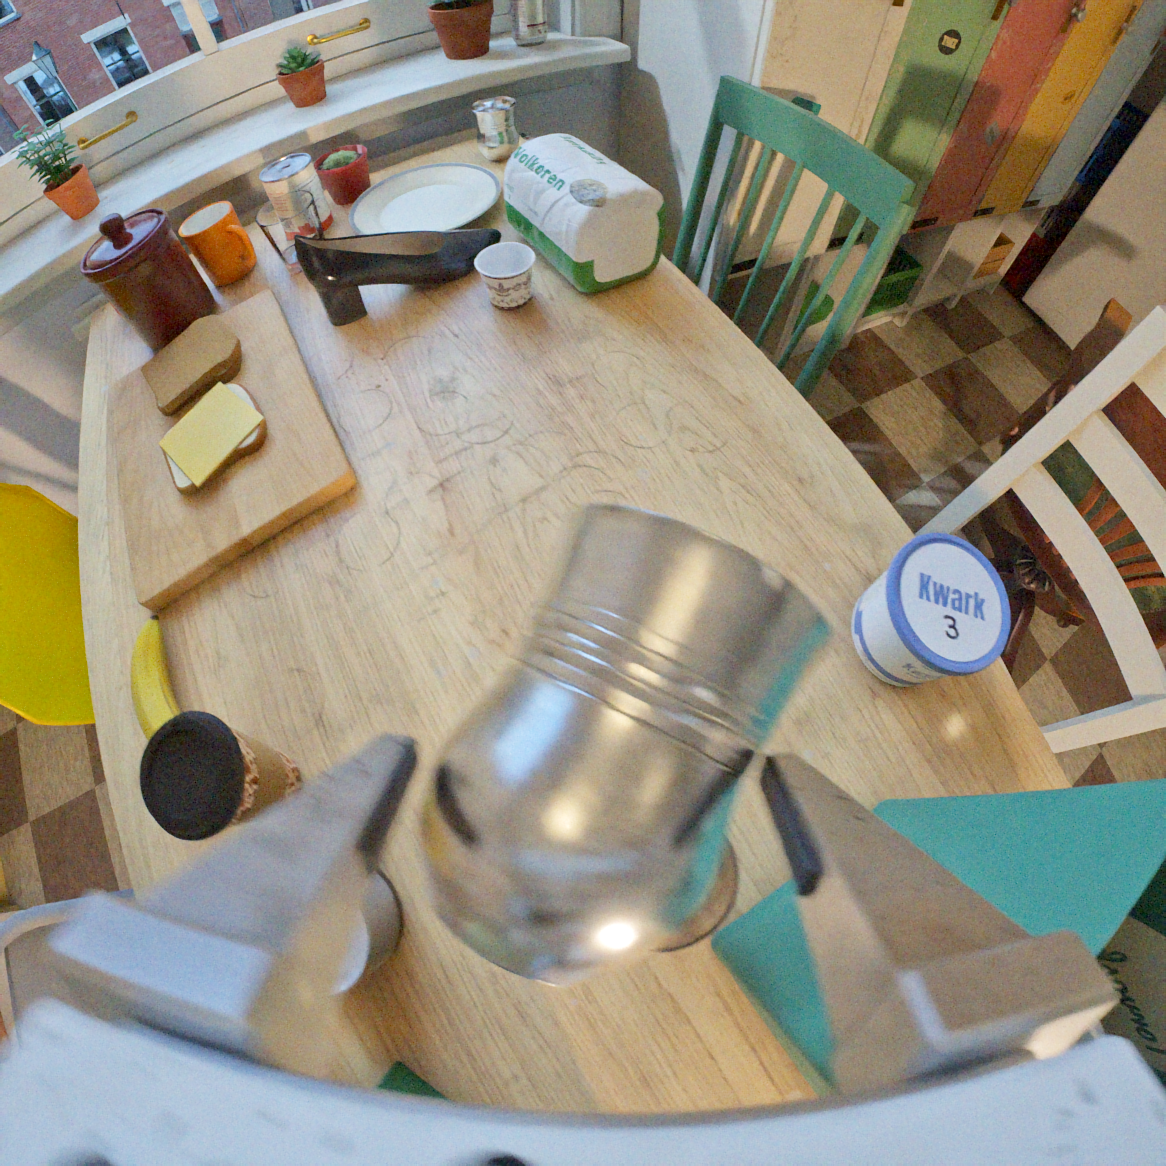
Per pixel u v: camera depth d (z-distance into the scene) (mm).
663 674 94
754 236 929
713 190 858
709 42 640
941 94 733
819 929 73
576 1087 297
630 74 840
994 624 335
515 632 432
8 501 599
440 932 345
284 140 640
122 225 451
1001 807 226
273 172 571
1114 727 504
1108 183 1101
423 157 740
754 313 1377
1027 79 745
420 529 469
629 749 91
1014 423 863
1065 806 181
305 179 577
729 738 96
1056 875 150
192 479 456
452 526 469
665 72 763
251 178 732
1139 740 1040
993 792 365
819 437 498
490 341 554
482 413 515
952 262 1521
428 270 561
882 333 1578
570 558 112
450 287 593
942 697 398
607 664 96
